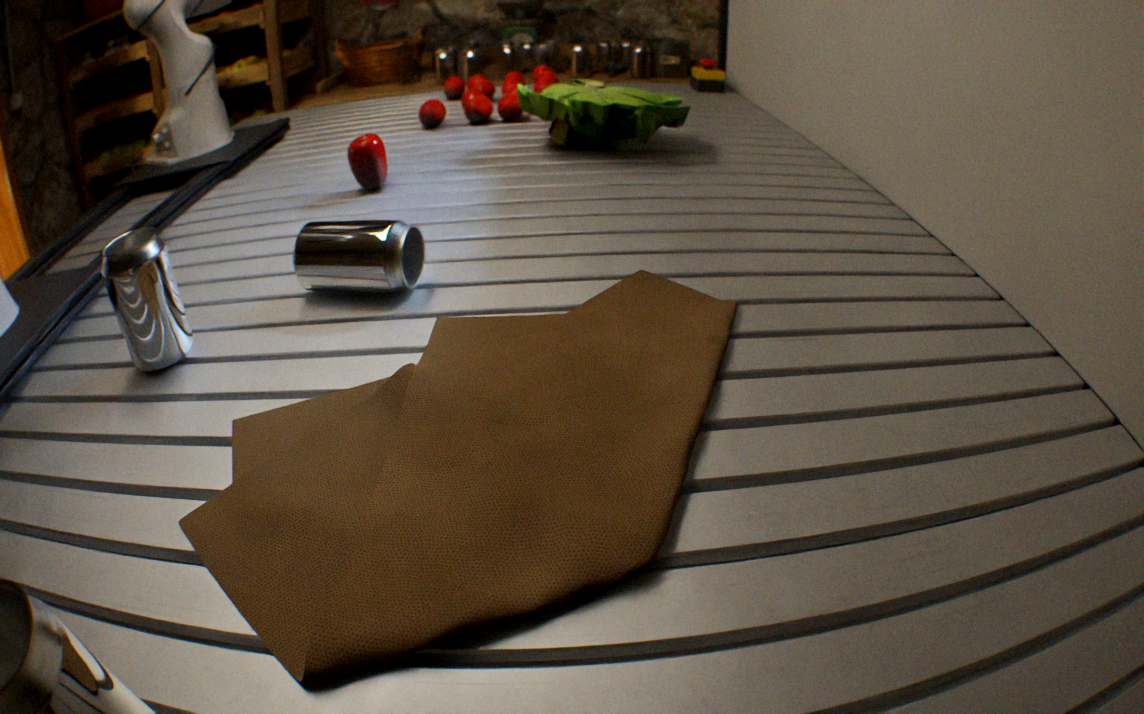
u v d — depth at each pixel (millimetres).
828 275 588
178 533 305
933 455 369
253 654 246
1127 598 250
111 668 217
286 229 694
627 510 323
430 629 256
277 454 366
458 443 369
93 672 148
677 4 2268
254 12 1666
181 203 785
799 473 362
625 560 293
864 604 276
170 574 278
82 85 1722
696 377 424
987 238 569
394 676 247
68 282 528
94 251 699
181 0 788
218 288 569
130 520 307
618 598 289
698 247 625
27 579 247
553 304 527
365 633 249
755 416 404
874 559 300
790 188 794
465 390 416
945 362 461
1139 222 338
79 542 291
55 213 1847
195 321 514
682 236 647
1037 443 366
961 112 579
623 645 267
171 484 338
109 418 389
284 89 1864
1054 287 465
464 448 365
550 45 1908
